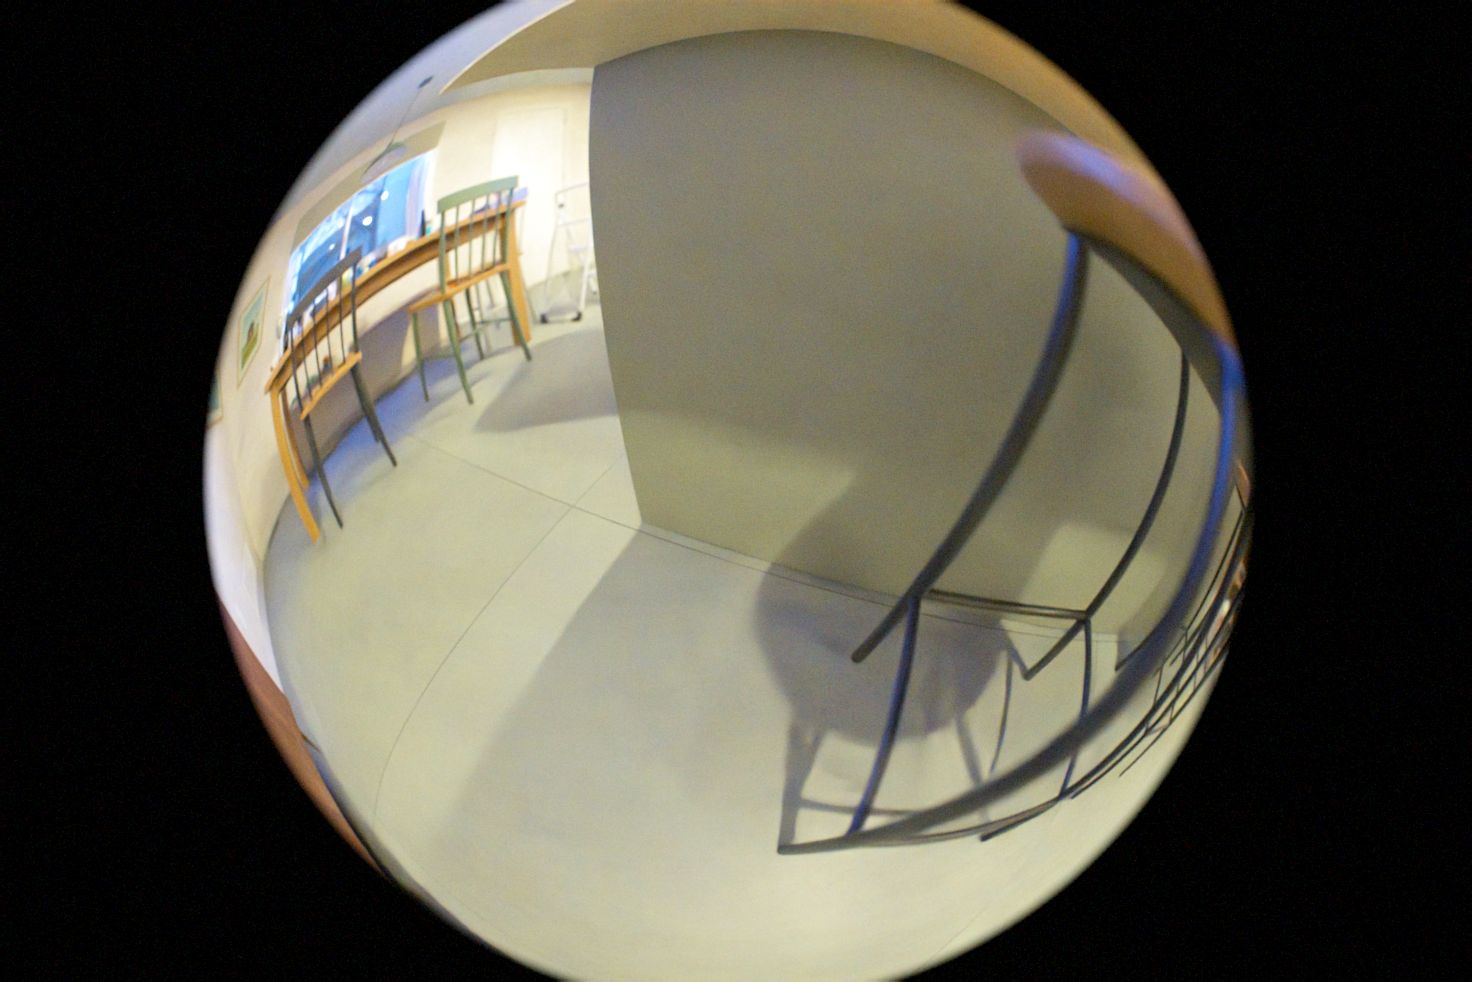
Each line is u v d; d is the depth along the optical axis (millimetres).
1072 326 155
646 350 566
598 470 950
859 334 433
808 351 473
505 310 2436
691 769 447
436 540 774
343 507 864
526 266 2833
